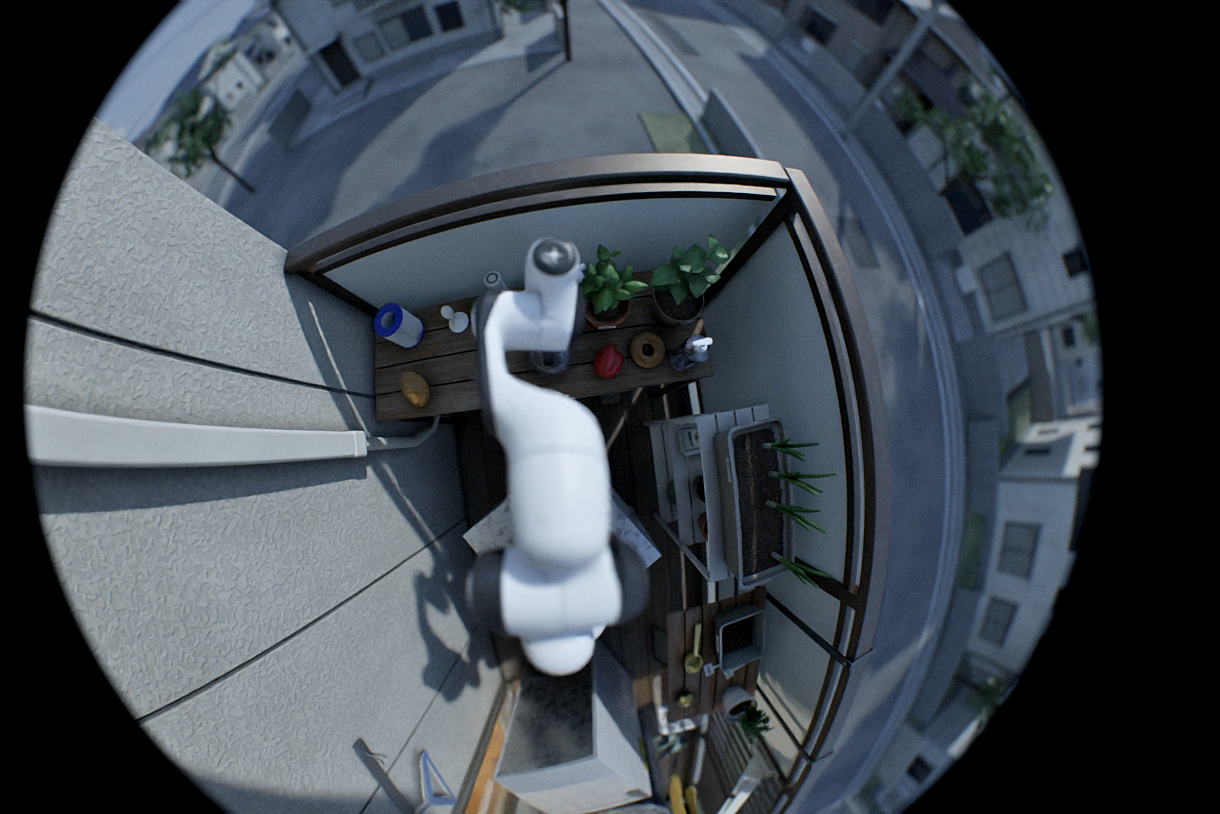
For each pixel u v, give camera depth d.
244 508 0.381
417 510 1.089
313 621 0.455
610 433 1.565
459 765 0.637
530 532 0.257
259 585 0.352
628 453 1.544
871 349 0.420
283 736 0.192
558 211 0.640
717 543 0.734
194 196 0.249
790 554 0.593
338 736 0.314
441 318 0.924
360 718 0.412
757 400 0.886
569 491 0.268
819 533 0.573
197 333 0.314
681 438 1.080
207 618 0.203
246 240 0.417
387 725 0.479
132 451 0.146
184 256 0.262
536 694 1.047
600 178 0.510
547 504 0.262
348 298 0.794
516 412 0.331
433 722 0.667
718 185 0.575
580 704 0.877
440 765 0.551
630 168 0.503
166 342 0.243
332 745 0.280
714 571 0.722
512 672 1.387
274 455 0.454
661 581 1.428
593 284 0.693
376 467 0.890
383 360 0.920
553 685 1.074
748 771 0.429
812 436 0.620
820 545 0.562
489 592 0.269
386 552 0.829
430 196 0.526
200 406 0.318
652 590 1.424
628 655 1.366
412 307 0.995
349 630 0.549
